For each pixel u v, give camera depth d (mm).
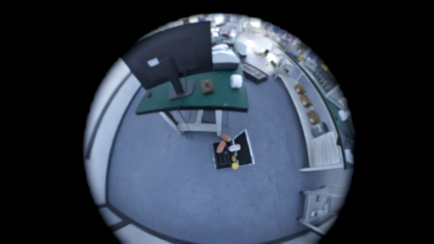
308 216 744
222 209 1029
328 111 578
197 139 1274
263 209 1014
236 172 1156
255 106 1440
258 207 1025
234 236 912
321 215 722
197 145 1251
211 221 982
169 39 179
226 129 1314
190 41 216
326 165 664
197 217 994
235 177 1139
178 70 350
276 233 886
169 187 1095
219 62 515
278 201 1033
